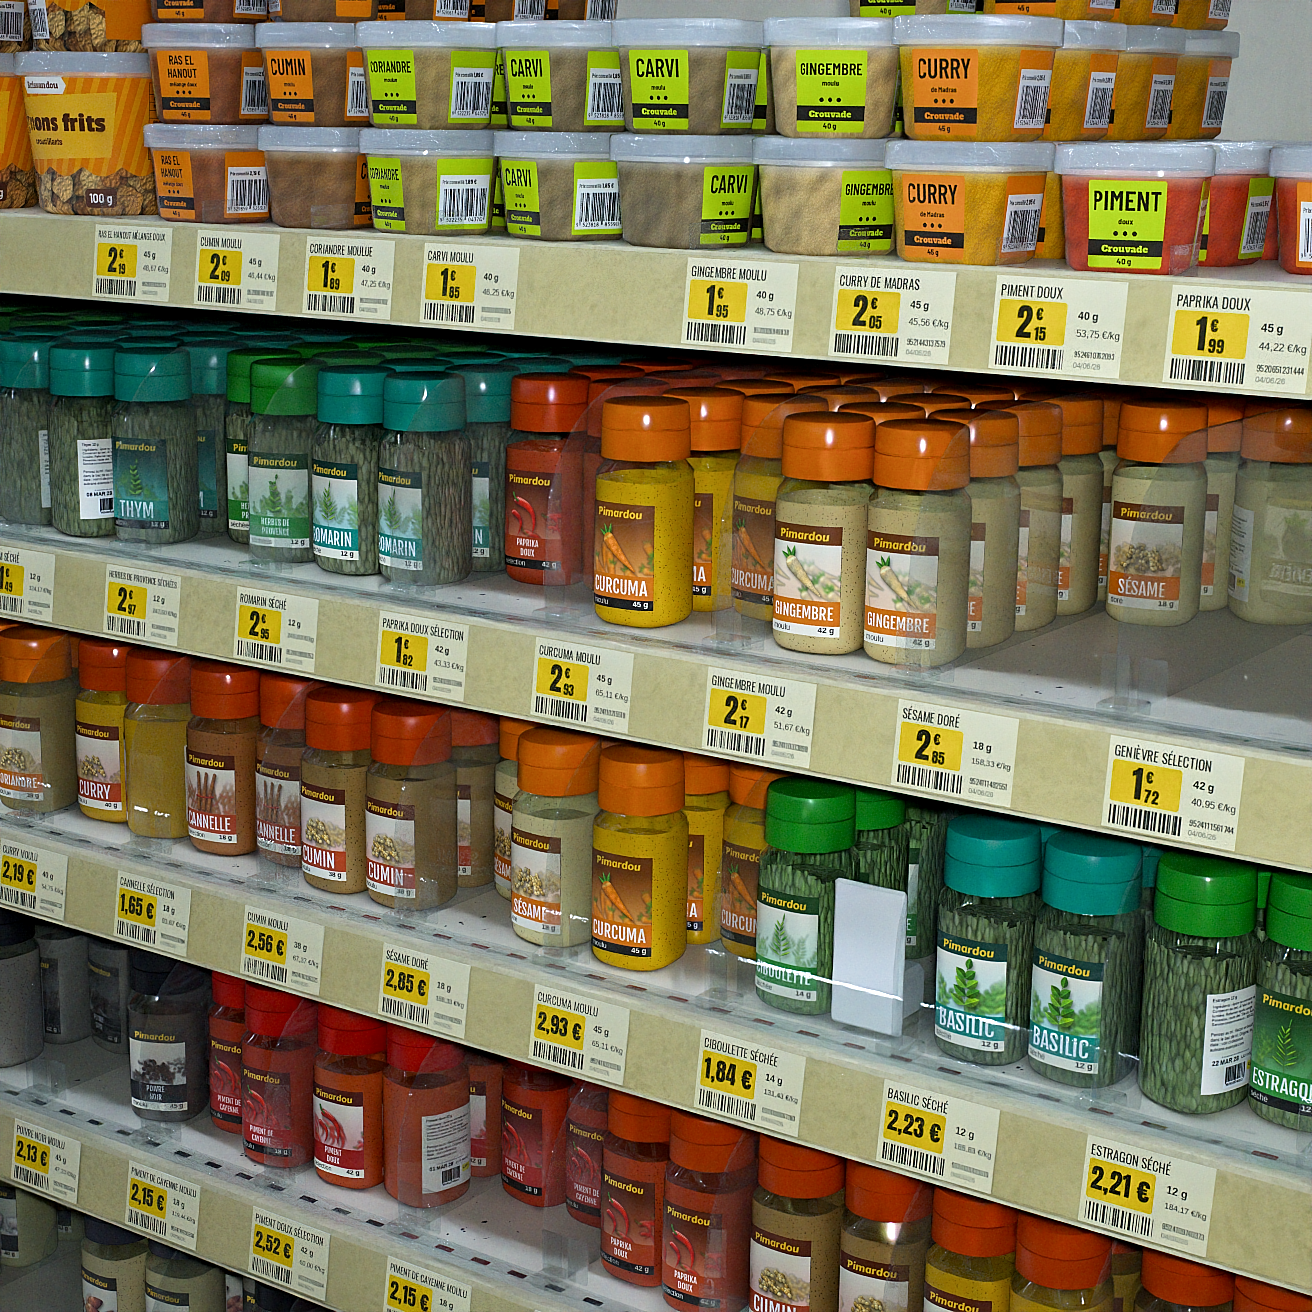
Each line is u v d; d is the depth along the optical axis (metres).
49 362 1.388
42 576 1.358
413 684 1.206
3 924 1.512
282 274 1.211
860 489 1.148
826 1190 1.182
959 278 0.996
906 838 1.206
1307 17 1.372
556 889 1.233
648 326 1.086
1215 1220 1.001
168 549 1.368
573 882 1.235
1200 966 1.030
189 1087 1.450
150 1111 1.451
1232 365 0.930
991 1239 1.120
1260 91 1.395
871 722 1.057
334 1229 1.317
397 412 1.253
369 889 1.308
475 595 1.251
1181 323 0.941
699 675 1.108
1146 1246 1.015
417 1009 1.243
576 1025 1.185
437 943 1.252
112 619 1.327
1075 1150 1.036
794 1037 1.132
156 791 1.410
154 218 1.339
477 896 1.326
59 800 1.469
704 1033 1.142
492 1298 1.255
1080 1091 1.074
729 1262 1.217
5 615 1.372
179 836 1.419
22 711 1.450
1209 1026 1.035
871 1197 1.156
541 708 1.160
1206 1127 1.038
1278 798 0.953
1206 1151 1.010
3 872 1.422
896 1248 1.156
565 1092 1.335
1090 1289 1.132
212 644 1.285
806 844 1.137
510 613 1.209
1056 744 1.007
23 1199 1.626
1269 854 0.957
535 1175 1.341
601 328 1.101
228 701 1.367
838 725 1.067
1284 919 1.019
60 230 1.302
